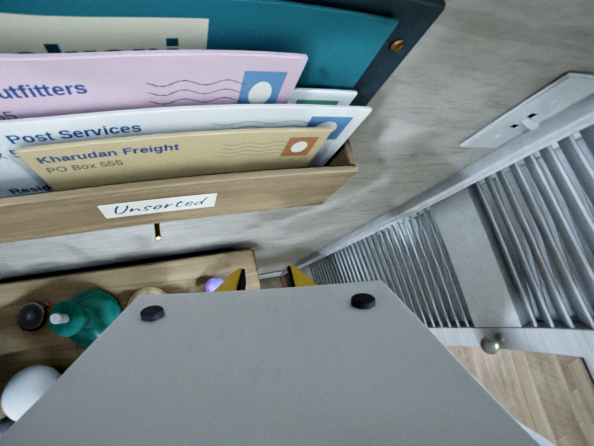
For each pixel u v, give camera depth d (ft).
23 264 1.399
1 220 0.510
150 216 0.675
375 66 0.504
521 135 1.031
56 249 1.280
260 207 0.777
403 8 0.386
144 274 1.687
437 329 2.076
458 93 0.691
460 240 1.742
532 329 1.394
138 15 0.315
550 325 1.316
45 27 0.300
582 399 5.460
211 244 1.819
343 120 0.544
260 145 0.544
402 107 0.723
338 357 0.171
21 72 0.309
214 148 0.522
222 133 0.483
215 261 1.810
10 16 0.281
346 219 1.888
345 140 0.625
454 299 2.091
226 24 0.355
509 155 1.095
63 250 1.318
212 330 0.213
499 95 0.726
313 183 0.682
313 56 0.440
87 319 1.339
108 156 0.467
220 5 0.326
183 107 0.430
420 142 0.951
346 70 0.484
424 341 0.175
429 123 0.828
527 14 0.473
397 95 0.667
